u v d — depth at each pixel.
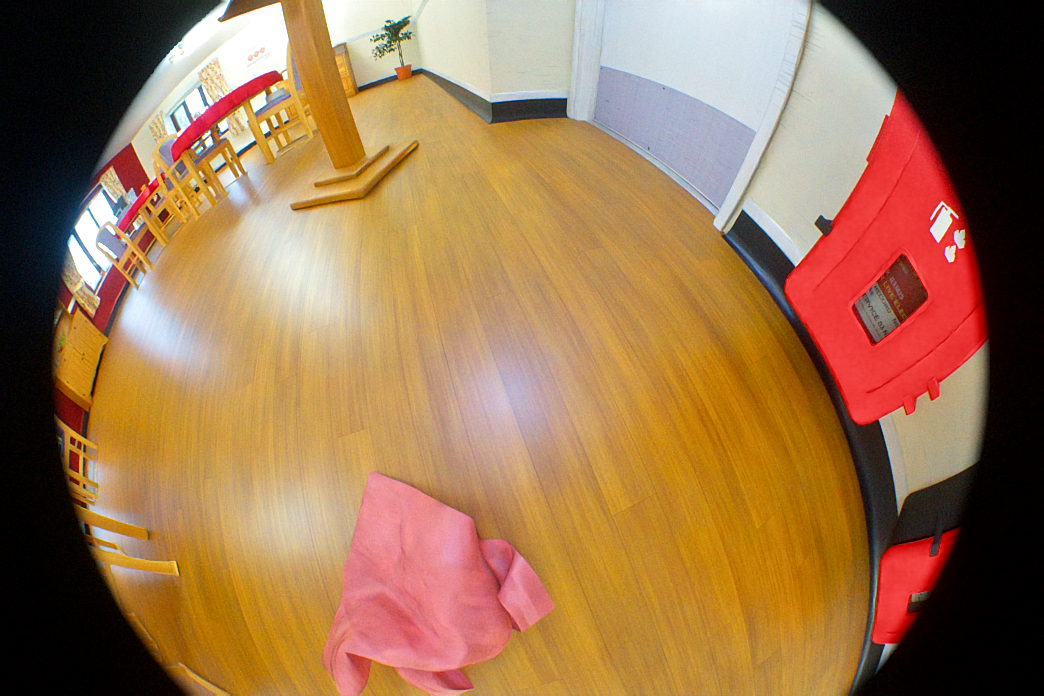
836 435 0.347
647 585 0.284
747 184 0.450
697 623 0.244
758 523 0.302
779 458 0.345
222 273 0.610
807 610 0.194
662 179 0.718
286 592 0.254
